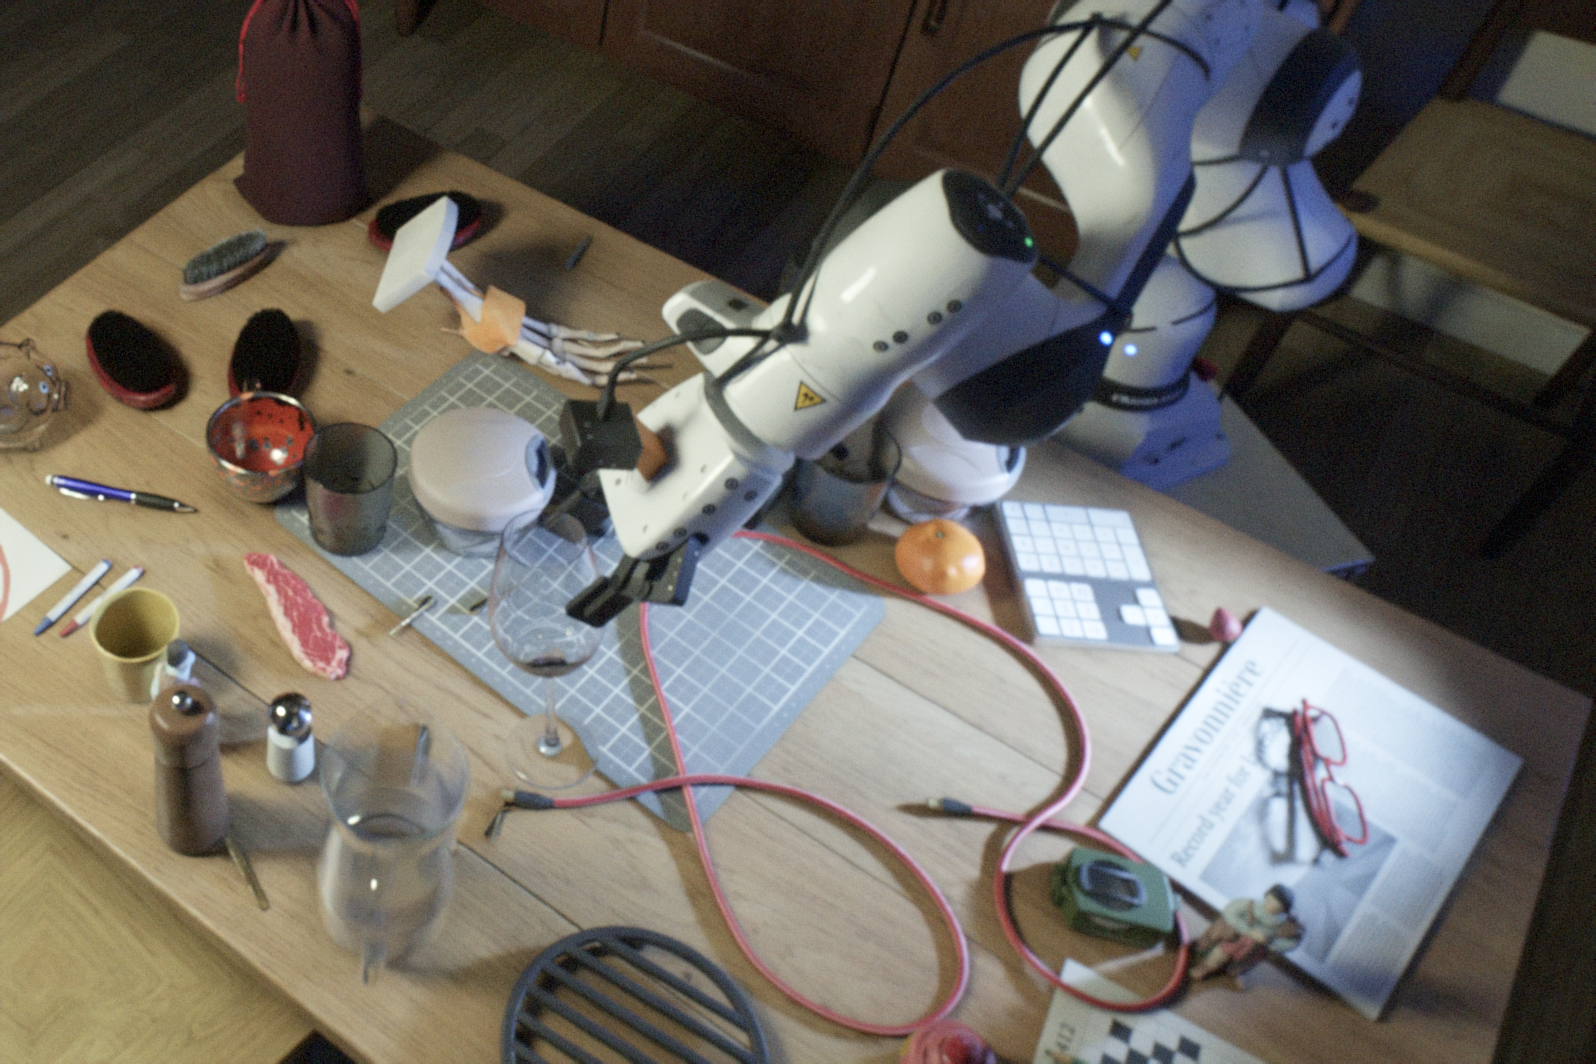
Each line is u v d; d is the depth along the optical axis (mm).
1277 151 1150
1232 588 1366
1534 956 1910
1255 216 1377
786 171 2936
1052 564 1366
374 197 1719
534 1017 1103
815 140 2656
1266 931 1070
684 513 968
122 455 1459
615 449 965
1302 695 1285
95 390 1515
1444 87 2353
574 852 1189
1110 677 1302
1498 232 2151
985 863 1187
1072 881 1148
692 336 919
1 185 2885
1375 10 2452
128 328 1524
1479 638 2227
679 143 2991
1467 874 1186
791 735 1261
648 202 2870
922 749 1253
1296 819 1209
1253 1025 1106
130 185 2889
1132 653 1319
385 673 1297
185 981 1420
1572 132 2380
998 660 1312
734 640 1321
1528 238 2142
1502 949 1147
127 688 1253
